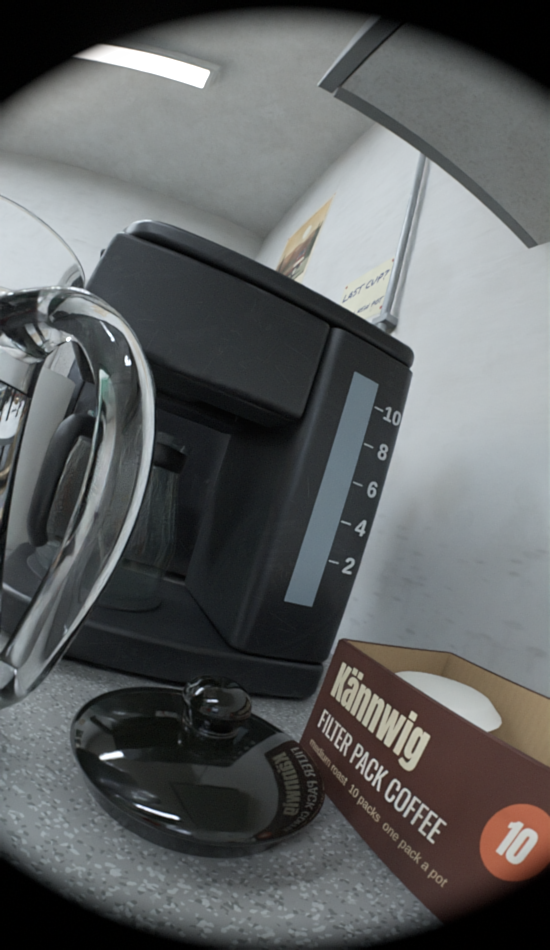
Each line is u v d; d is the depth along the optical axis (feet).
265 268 0.988
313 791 0.521
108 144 5.408
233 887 0.341
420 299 2.125
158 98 4.224
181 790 0.421
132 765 0.438
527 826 0.294
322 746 0.716
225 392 0.996
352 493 1.113
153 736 0.507
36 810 0.347
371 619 1.716
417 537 1.642
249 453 1.337
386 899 0.346
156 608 1.138
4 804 0.322
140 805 0.383
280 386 1.018
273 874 0.386
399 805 0.484
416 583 1.559
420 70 0.717
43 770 0.440
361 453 1.119
